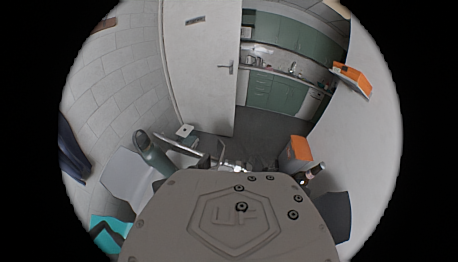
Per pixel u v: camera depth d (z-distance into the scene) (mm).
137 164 508
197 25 474
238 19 412
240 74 1598
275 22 810
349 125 367
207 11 356
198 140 1361
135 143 174
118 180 329
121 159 378
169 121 1184
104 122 310
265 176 64
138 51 384
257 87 1738
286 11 606
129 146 603
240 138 1511
